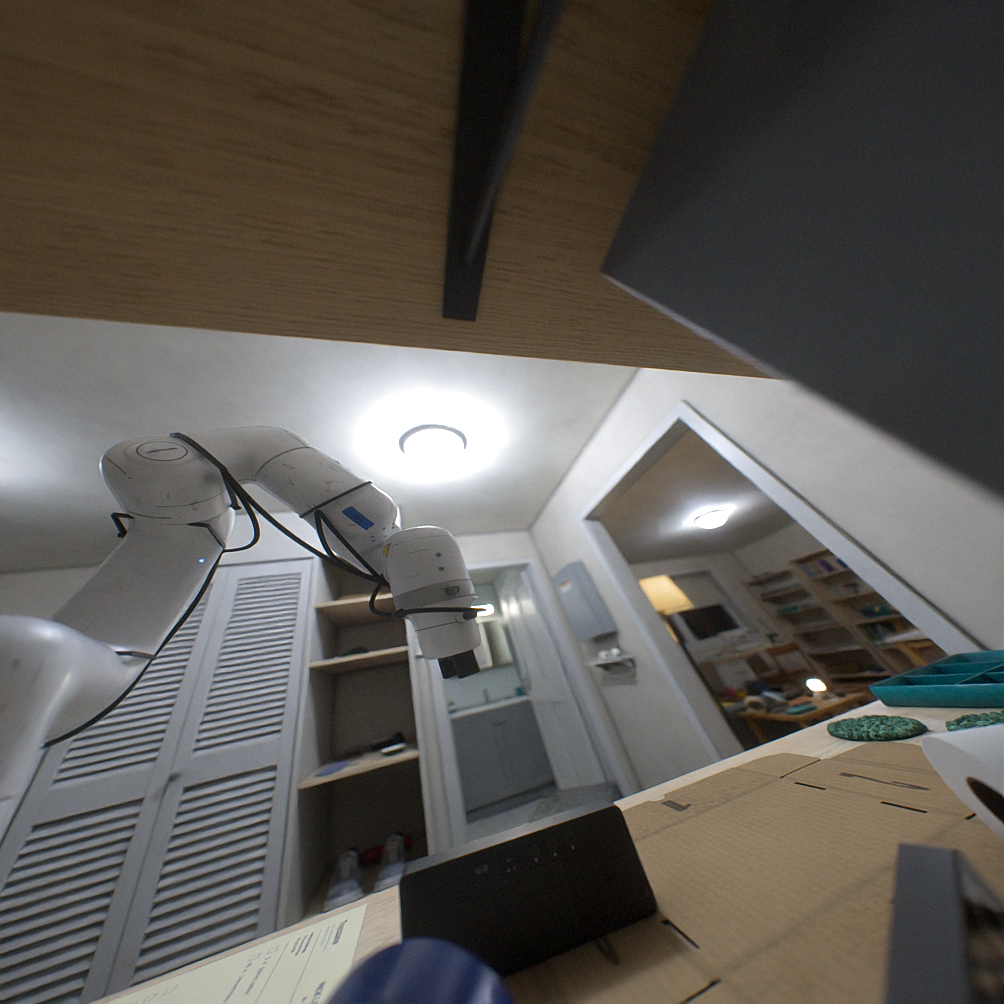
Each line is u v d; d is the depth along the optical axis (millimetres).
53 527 1708
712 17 108
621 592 1798
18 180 148
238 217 172
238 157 154
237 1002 230
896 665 3698
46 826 1040
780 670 3411
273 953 272
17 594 1914
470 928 212
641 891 230
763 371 360
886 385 78
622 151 179
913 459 757
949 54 66
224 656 1435
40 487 1457
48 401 1131
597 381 1550
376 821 1545
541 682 2559
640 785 1824
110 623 273
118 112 137
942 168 68
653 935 208
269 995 230
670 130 126
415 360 1267
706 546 5000
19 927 907
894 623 3746
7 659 165
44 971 875
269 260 190
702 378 1237
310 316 221
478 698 3421
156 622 293
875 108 76
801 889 217
